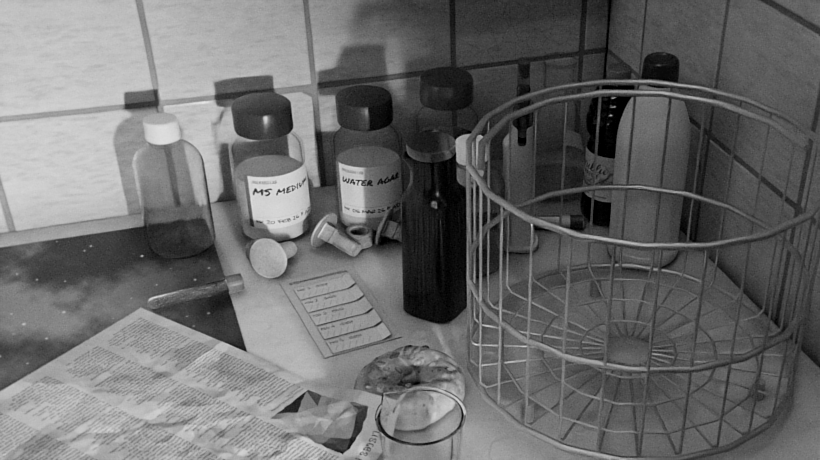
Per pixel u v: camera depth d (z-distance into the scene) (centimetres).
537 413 87.7
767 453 84.4
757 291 101.9
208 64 107.6
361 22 111.0
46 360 92.1
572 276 104.8
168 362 92.0
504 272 105.1
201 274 103.3
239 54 108.2
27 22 100.2
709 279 104.8
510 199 103.7
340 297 100.5
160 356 92.7
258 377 90.5
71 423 85.5
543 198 96.7
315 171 117.6
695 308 100.7
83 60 103.4
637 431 83.0
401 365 89.1
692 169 109.2
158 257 105.7
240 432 84.8
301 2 107.8
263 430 85.0
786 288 97.3
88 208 110.9
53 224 110.5
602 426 86.5
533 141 99.5
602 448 84.4
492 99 120.9
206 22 105.5
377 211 108.9
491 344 92.2
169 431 84.9
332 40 110.8
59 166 107.7
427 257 94.1
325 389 89.1
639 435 79.5
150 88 106.9
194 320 97.1
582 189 98.1
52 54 102.2
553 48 120.5
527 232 106.5
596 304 100.8
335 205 115.3
